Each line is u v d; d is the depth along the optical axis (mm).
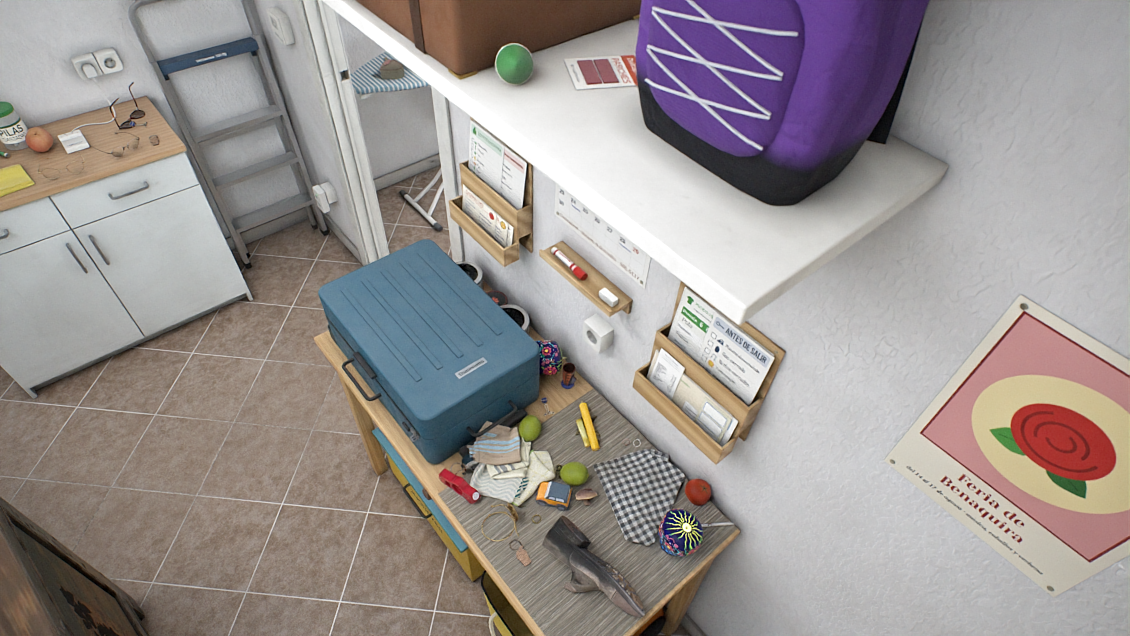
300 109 2869
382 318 1715
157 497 2398
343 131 2649
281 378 2774
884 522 1218
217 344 2875
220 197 2984
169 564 2242
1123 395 788
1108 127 679
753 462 1455
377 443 2364
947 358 953
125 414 2619
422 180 3721
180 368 2780
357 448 2574
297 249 3296
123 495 2396
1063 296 790
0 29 2212
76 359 2644
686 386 1410
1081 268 760
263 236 3338
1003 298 848
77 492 2394
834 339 1104
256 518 2365
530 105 859
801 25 594
